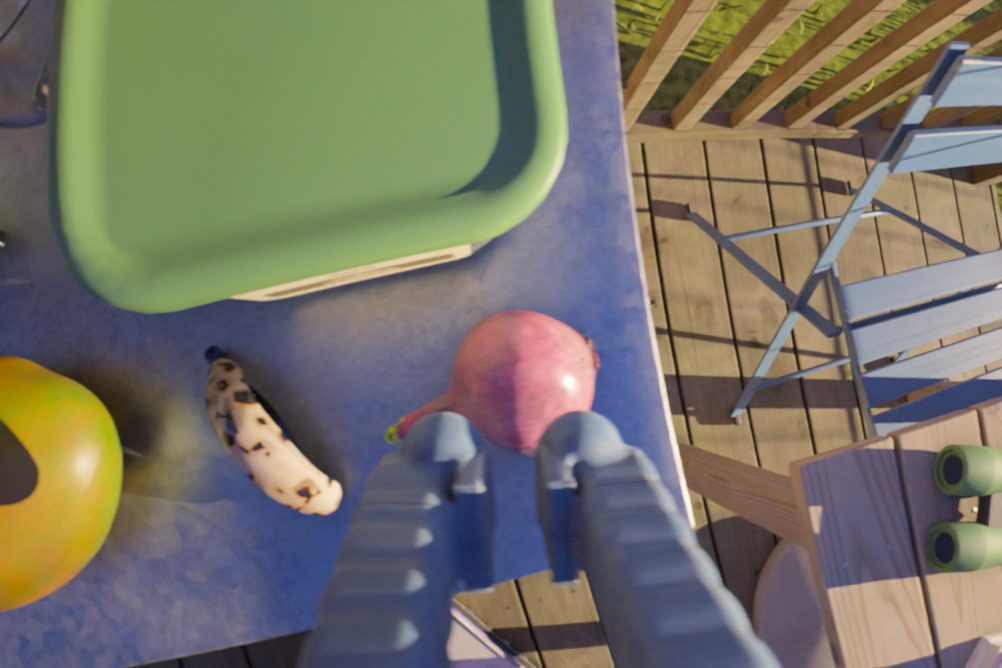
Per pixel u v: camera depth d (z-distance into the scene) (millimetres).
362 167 170
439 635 117
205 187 137
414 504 145
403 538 130
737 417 1232
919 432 611
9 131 142
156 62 124
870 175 696
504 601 944
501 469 308
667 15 714
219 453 217
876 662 558
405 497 147
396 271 263
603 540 157
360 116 170
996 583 653
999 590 654
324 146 162
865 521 567
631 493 182
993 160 760
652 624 127
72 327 169
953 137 669
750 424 1271
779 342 1001
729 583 1198
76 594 153
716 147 1265
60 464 127
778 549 1245
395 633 100
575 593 1021
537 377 266
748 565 1226
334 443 256
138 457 188
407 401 282
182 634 188
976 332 1635
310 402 250
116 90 115
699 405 1203
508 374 258
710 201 1266
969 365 967
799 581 1230
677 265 1201
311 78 159
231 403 198
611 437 206
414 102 181
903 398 1486
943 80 581
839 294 850
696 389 1203
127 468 184
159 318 202
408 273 287
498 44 200
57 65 98
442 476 165
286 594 229
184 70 130
